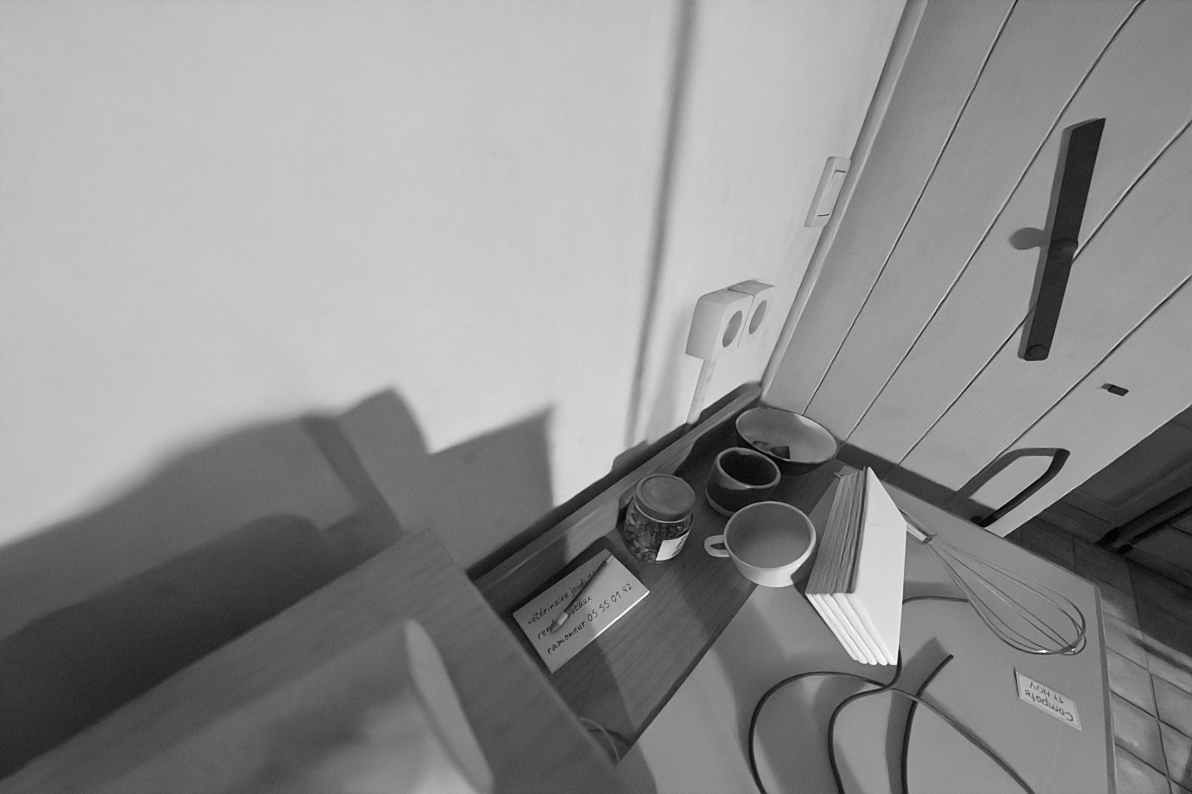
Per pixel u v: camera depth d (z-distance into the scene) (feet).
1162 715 2.799
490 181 0.507
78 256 0.289
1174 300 0.872
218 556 0.536
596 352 0.901
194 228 0.335
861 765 0.795
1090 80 0.816
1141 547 3.835
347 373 0.526
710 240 0.962
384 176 0.420
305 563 0.657
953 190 1.173
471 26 0.384
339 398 0.538
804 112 0.918
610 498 1.227
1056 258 0.985
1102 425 1.119
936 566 1.202
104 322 0.325
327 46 0.321
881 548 1.043
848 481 1.263
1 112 0.220
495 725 0.350
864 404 1.800
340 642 0.419
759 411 1.717
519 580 1.076
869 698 0.904
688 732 0.875
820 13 0.736
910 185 1.263
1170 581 3.842
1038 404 1.250
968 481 1.584
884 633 0.891
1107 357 1.042
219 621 0.594
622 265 0.790
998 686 0.893
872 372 1.701
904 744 0.809
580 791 0.308
